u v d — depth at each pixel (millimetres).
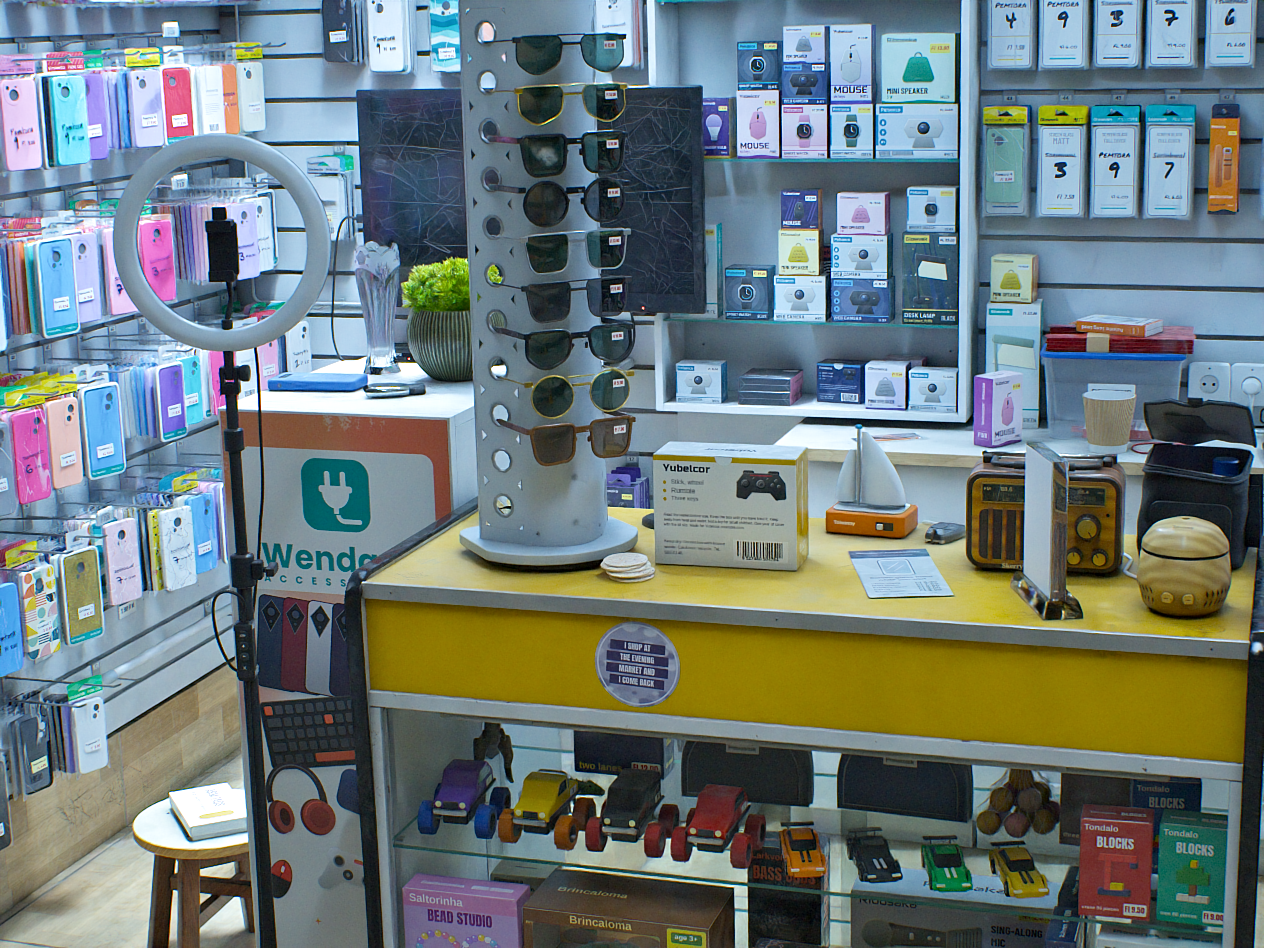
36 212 3934
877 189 4365
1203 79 4103
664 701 2425
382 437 2859
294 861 3056
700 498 2525
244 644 2624
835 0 4306
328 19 4580
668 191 4277
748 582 2471
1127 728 2258
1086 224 4236
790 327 4489
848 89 4192
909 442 4158
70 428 3900
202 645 4804
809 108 4219
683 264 4301
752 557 2522
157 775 4627
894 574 2486
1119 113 4166
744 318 4360
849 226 4251
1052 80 4195
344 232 4682
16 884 4119
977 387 4086
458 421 2851
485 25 4445
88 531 4170
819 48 4191
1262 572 2419
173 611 4665
